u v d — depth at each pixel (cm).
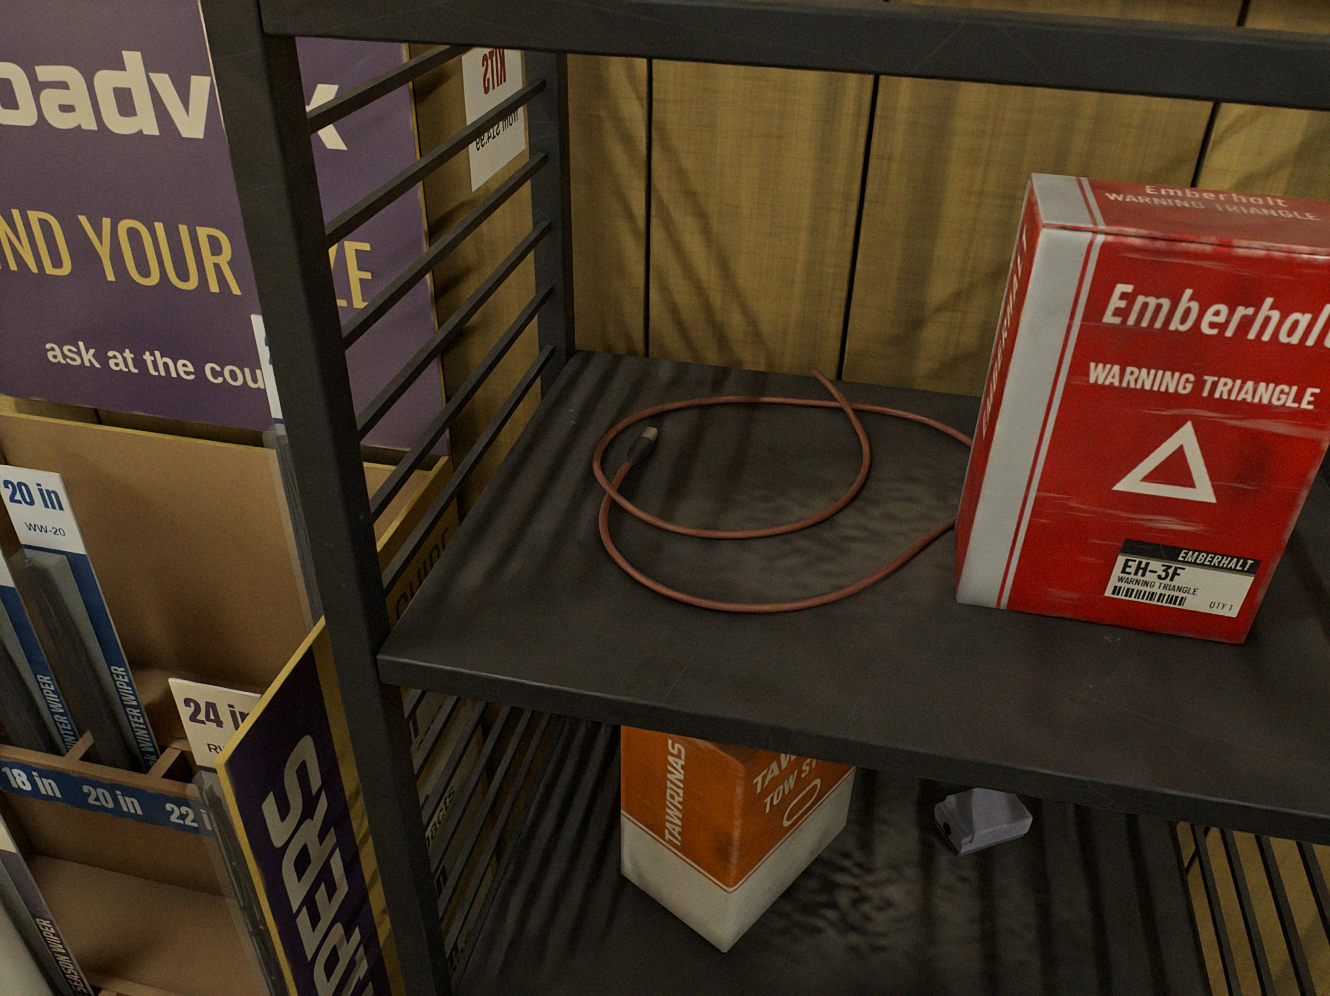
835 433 67.4
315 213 38.9
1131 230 41.8
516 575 54.7
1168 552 49.2
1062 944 73.0
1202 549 48.7
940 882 77.1
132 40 69.4
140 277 79.7
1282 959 99.4
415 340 77.6
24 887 82.7
